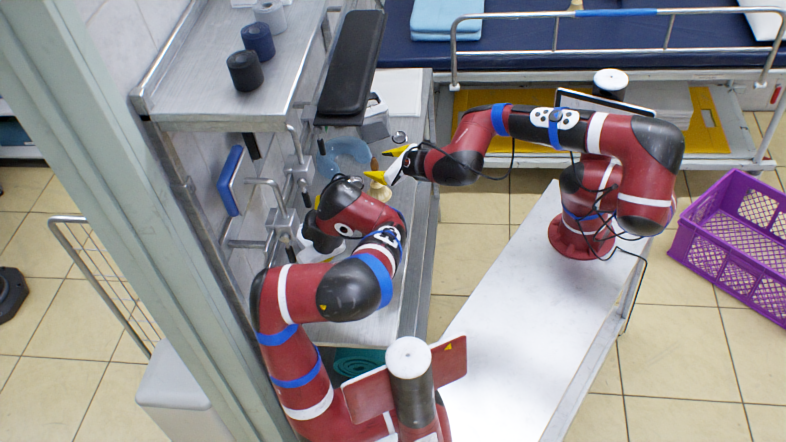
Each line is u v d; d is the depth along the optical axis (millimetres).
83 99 1013
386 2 2902
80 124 1056
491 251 2910
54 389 2655
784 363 2414
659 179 1271
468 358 1796
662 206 1289
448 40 2626
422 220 2405
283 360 1154
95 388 2639
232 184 1388
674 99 2893
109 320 2865
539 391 1709
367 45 1915
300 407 1231
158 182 1205
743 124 2945
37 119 1059
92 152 1103
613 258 1975
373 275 1068
